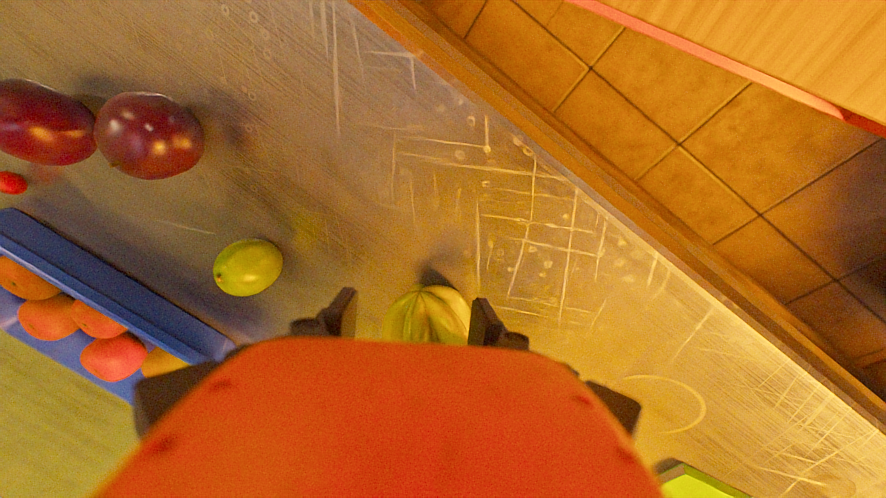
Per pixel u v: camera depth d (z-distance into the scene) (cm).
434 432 6.3
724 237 98.2
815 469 27.3
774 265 98.3
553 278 24.5
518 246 23.9
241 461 5.3
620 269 22.7
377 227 26.5
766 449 27.6
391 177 23.8
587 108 90.2
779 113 79.9
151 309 39.6
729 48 27.8
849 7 24.8
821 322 103.3
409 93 20.4
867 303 96.8
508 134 20.1
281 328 37.9
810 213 88.9
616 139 92.2
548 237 22.9
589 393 9.0
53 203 37.2
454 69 20.4
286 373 8.0
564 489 5.5
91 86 26.9
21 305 49.4
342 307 14.7
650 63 81.6
